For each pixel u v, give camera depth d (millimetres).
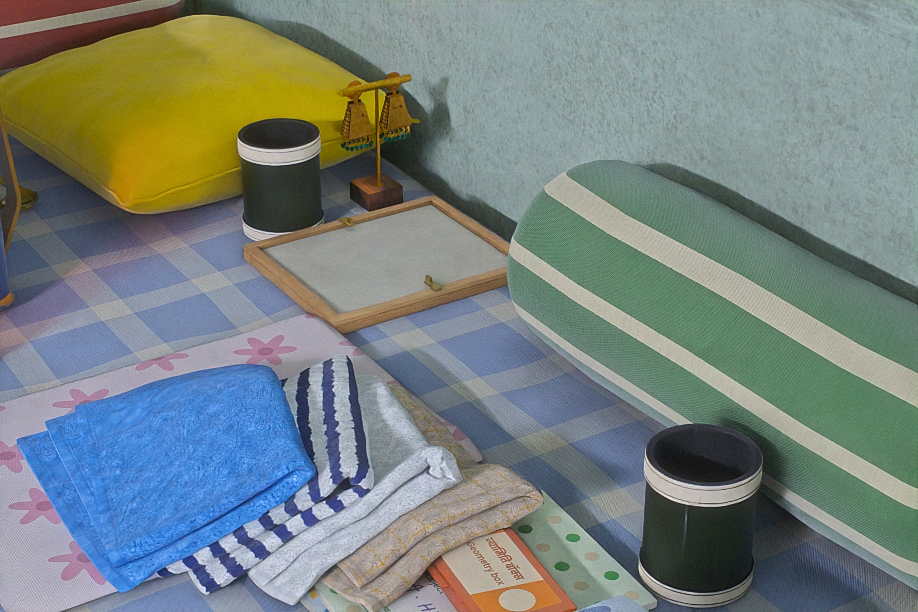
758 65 1584
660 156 1743
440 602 1353
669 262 1497
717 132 1657
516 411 1623
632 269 1516
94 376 1668
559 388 1666
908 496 1283
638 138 1767
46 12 2271
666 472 1328
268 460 1418
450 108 2068
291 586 1363
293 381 1588
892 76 1446
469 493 1407
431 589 1367
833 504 1343
